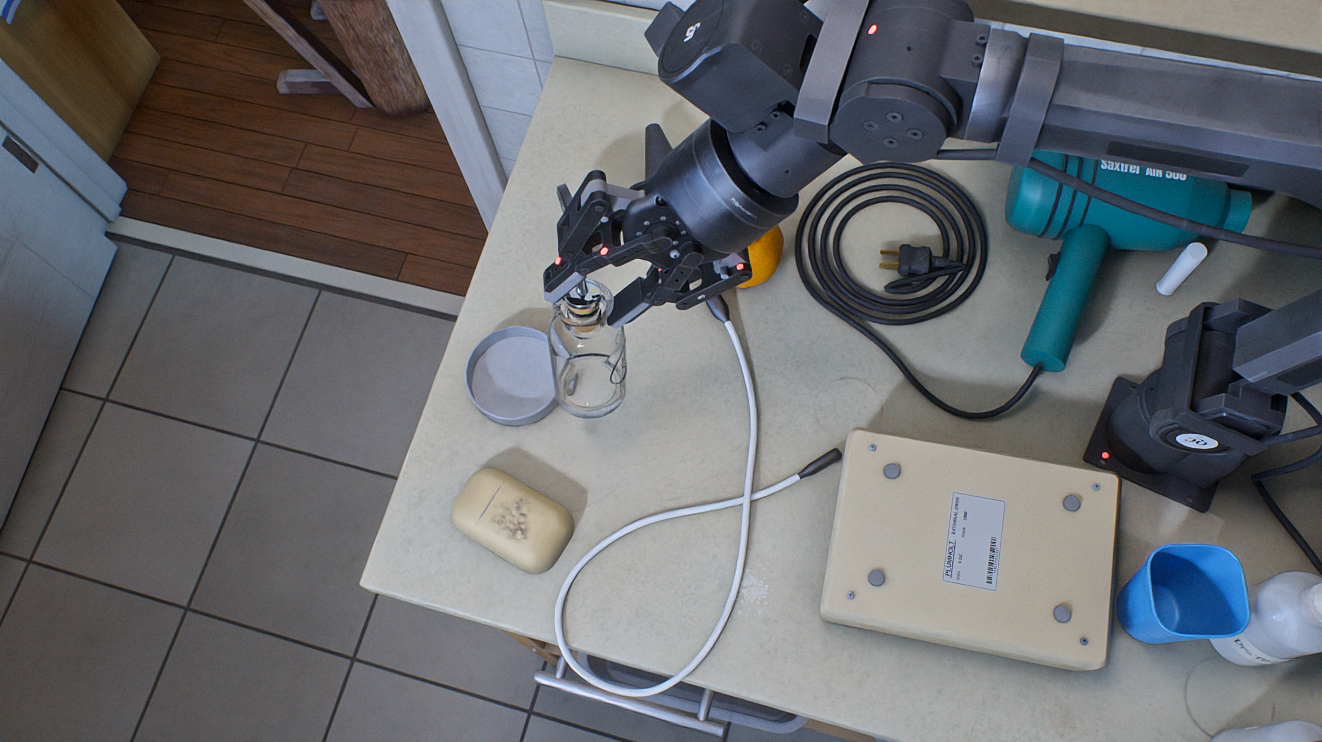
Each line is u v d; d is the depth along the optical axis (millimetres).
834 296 952
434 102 1232
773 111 587
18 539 1901
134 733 1770
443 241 2037
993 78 523
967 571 806
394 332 1980
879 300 948
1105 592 793
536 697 1737
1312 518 858
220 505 1892
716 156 622
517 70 1142
